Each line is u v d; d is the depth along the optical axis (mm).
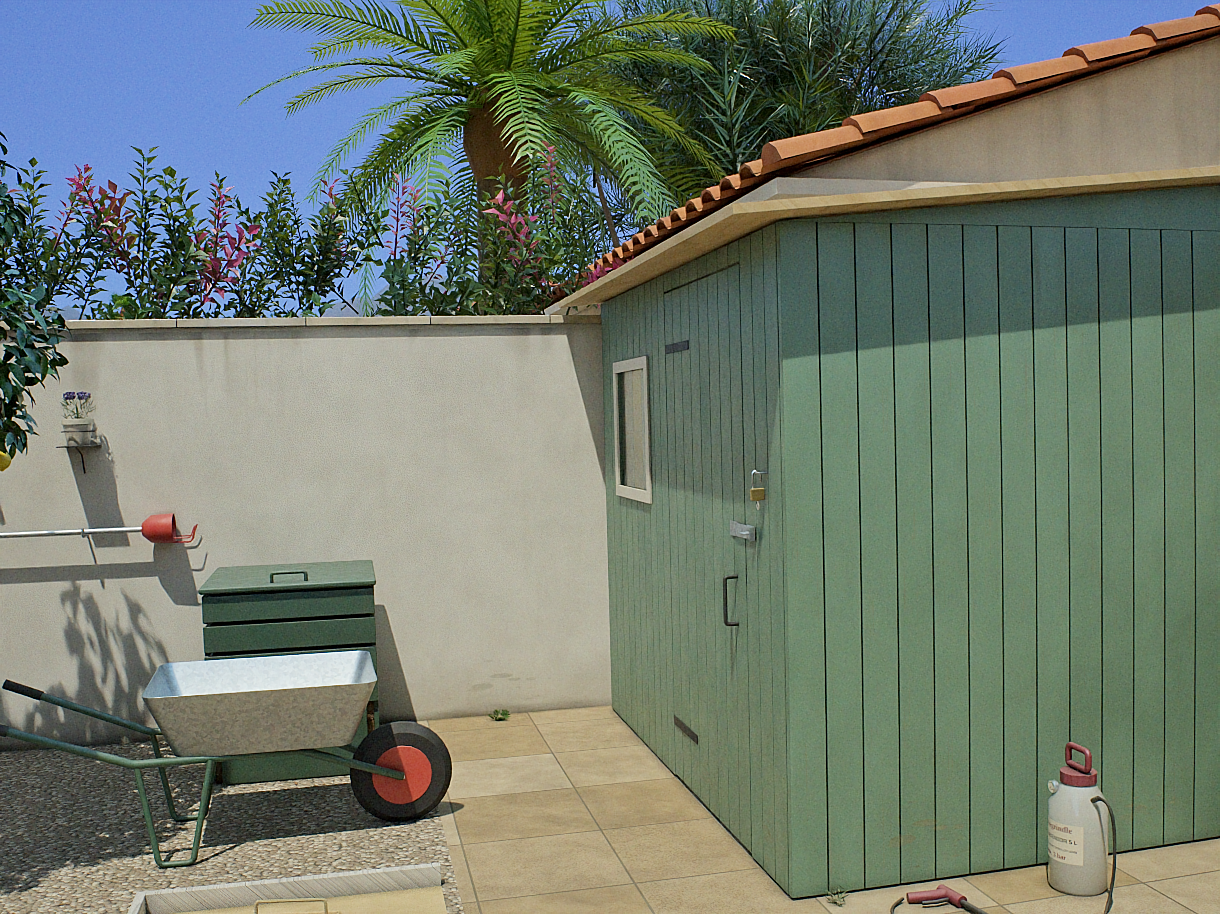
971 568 3577
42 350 4024
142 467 5385
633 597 5320
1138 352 3693
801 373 3429
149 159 6761
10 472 5252
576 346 5841
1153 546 3728
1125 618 3712
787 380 3419
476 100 13041
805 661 3460
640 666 5234
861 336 3469
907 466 3517
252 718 3898
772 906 3444
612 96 13642
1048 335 3615
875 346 3481
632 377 5808
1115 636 3705
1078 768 3475
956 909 3374
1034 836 3660
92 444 5331
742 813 3902
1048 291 3611
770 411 3521
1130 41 7604
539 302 7688
